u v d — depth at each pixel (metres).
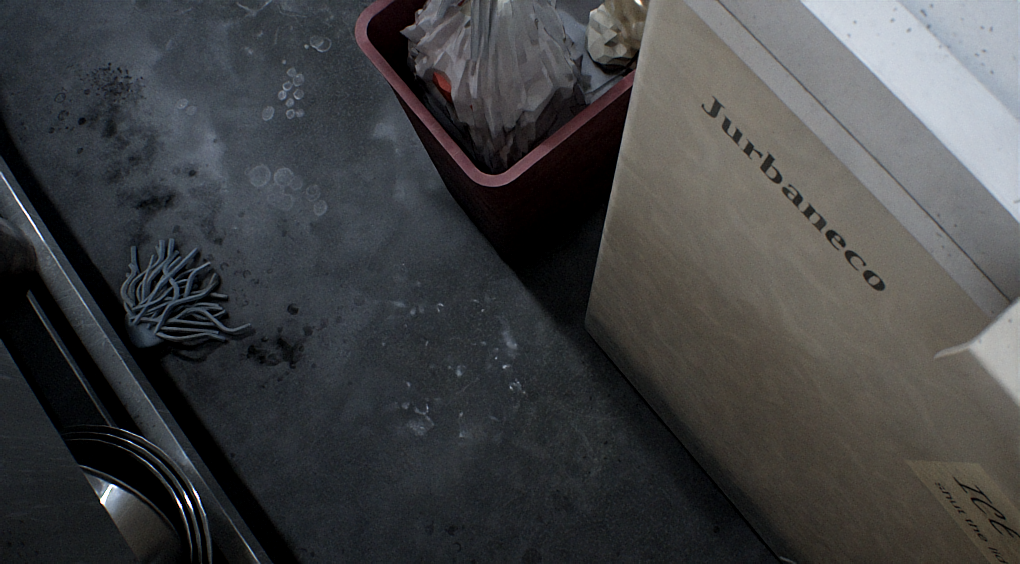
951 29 0.246
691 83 0.347
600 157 0.916
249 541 0.881
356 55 1.224
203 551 0.847
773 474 0.715
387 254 1.154
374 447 1.097
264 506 1.090
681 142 0.398
